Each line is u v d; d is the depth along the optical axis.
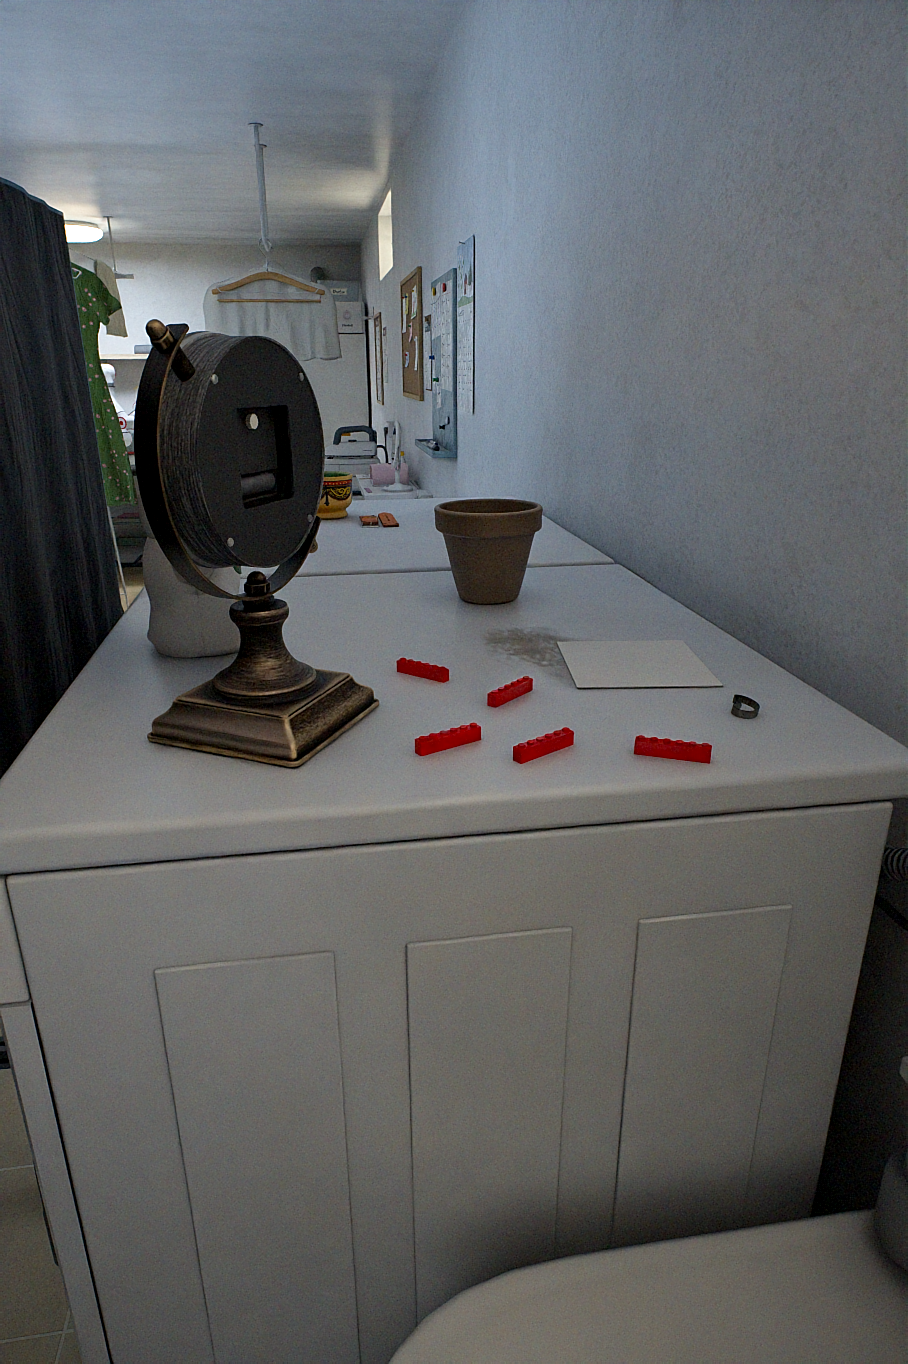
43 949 0.496
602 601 0.919
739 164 0.833
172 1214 0.581
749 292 0.829
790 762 0.546
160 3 2.054
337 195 4.384
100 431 3.562
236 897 0.503
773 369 0.794
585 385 1.338
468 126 2.114
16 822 0.479
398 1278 0.637
